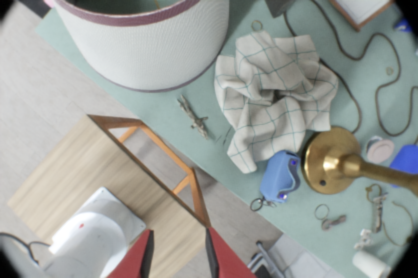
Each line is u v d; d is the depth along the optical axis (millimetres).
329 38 370
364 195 403
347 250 408
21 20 955
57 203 407
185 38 221
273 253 1170
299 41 356
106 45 207
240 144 332
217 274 80
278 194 323
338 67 376
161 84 311
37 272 187
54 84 1008
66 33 315
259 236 1199
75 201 411
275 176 327
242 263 80
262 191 355
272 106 340
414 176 209
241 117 345
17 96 986
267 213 377
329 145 357
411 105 401
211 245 94
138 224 425
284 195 320
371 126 394
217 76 332
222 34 302
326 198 391
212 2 201
